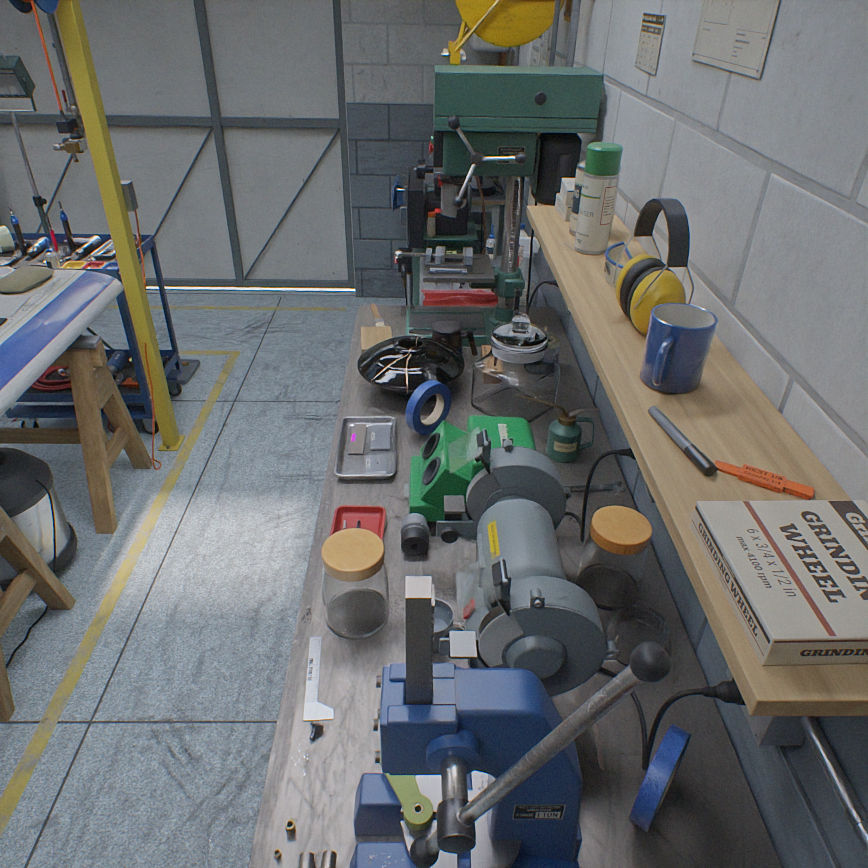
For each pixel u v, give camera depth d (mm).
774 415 847
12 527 1965
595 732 968
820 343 774
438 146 1749
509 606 880
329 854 816
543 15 2031
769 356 888
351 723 979
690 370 864
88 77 2268
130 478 2908
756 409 858
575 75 1624
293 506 2771
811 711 515
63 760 1859
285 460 3035
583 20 1921
